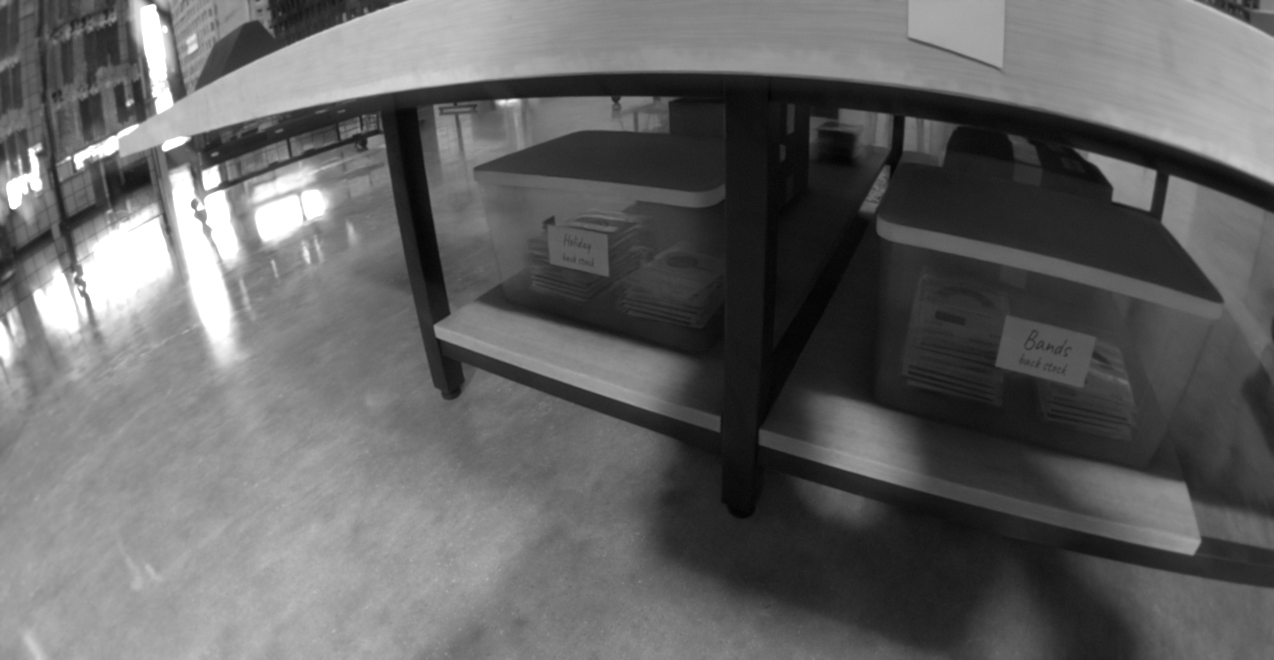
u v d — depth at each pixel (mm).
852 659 470
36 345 1186
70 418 818
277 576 559
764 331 532
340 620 518
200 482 691
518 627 527
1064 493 438
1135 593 443
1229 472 537
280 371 974
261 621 500
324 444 782
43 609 401
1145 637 392
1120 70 68
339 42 167
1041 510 435
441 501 684
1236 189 249
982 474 480
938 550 566
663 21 110
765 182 467
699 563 591
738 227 496
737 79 441
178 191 3421
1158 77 64
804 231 1054
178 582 522
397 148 698
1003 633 457
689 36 109
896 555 570
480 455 761
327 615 521
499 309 838
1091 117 74
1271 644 285
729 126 462
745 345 542
